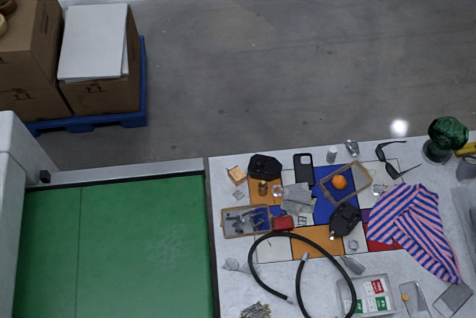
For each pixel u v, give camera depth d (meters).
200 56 3.290
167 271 1.944
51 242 2.010
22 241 2.015
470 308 1.852
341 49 3.282
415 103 3.081
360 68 3.210
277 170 2.067
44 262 1.974
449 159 2.101
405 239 1.972
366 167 2.119
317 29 3.363
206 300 1.890
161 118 3.086
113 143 3.017
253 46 3.314
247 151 2.966
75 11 2.842
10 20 2.484
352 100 3.104
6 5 2.462
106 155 2.981
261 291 1.902
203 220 2.036
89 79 2.675
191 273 1.938
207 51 3.307
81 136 3.045
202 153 2.969
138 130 3.052
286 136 3.003
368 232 1.990
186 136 3.023
